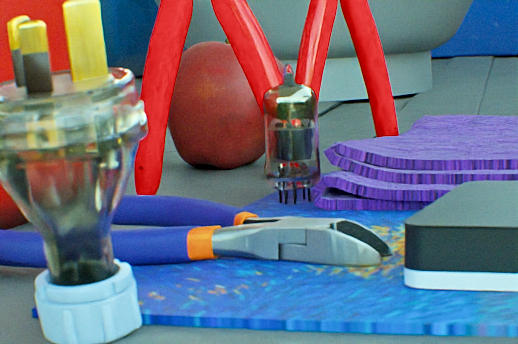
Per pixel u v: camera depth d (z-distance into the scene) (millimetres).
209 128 587
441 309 295
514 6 1665
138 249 364
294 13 965
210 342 289
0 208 442
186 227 369
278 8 964
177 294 329
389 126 626
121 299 293
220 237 367
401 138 523
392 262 353
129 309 296
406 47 1013
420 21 996
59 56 479
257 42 502
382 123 625
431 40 1026
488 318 283
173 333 299
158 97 517
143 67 1583
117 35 1463
